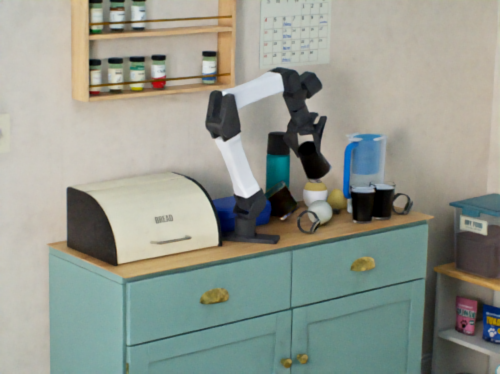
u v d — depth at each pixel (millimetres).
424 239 4268
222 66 4121
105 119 3922
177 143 4106
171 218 3762
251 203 3891
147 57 3974
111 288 3612
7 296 3827
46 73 3766
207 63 4058
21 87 3724
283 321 3943
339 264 4046
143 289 3592
